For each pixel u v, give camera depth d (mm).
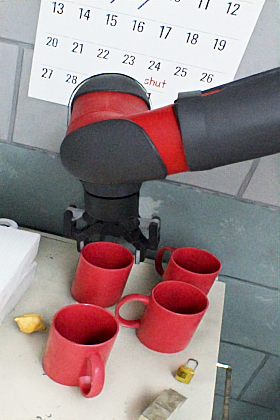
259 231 879
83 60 759
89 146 467
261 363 1071
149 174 471
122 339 716
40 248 880
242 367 1089
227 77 733
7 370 627
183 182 852
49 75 783
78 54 755
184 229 908
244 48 705
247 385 1120
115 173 475
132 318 761
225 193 848
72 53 756
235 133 426
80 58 758
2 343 665
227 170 823
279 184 820
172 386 656
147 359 691
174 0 686
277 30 686
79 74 773
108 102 523
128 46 734
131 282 843
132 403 619
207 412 629
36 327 681
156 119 444
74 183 895
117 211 670
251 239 892
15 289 703
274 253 900
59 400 602
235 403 1165
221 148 437
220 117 423
